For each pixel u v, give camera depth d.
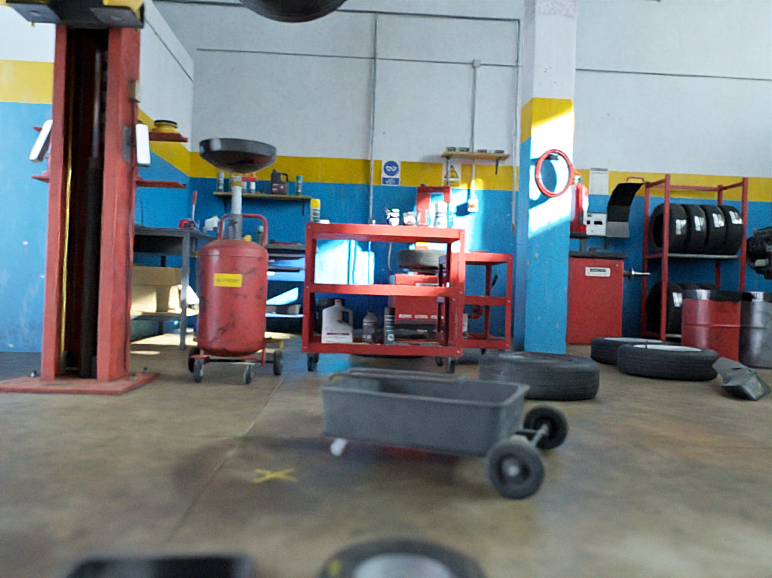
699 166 7.072
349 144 6.868
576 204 4.596
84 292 2.968
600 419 2.507
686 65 7.069
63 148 2.980
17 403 2.429
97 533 1.216
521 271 4.631
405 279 5.931
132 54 3.033
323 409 1.784
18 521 1.262
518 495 1.487
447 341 4.083
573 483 1.644
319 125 6.852
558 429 1.970
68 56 2.998
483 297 4.186
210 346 3.108
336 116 6.862
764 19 7.119
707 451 2.040
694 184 7.068
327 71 6.859
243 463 1.723
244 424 2.201
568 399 2.902
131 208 3.092
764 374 4.244
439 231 3.599
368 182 6.877
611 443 2.105
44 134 2.958
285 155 6.832
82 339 2.968
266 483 1.557
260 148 3.138
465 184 6.933
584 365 2.939
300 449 1.891
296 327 6.830
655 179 7.045
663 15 7.058
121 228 2.967
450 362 3.628
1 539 1.174
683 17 7.069
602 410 2.705
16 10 2.725
